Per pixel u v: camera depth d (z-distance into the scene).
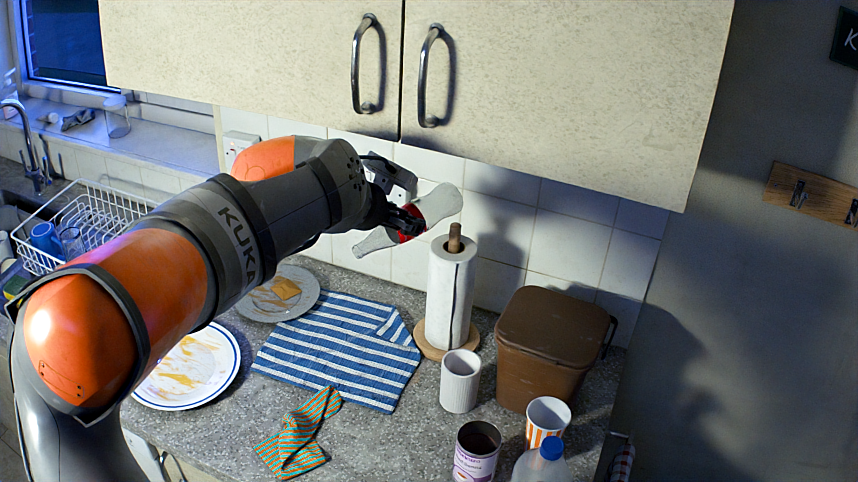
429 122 0.863
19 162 1.910
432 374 1.311
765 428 1.373
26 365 0.467
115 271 0.483
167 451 1.135
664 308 1.305
